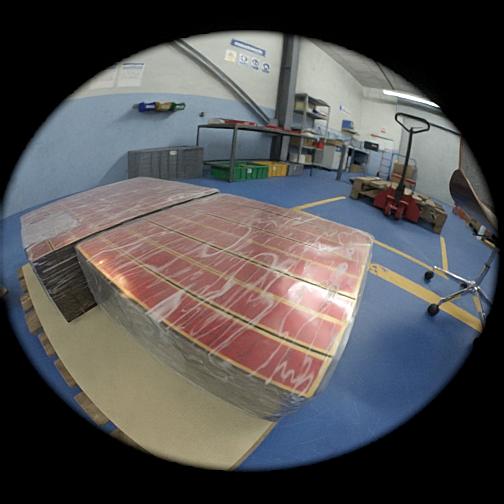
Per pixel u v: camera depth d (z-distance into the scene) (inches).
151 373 15.16
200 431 10.82
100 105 59.77
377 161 244.37
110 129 71.40
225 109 106.26
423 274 39.27
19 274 21.80
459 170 21.60
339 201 83.93
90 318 19.09
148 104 75.52
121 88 60.61
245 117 118.95
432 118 145.80
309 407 15.90
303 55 109.03
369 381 18.13
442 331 23.65
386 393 16.13
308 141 152.60
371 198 102.03
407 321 26.63
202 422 11.65
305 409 15.70
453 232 77.25
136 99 69.96
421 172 202.21
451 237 68.73
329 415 14.75
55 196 68.26
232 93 101.53
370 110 211.56
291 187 95.36
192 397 13.75
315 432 13.00
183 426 11.00
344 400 16.27
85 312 19.62
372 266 40.66
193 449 9.07
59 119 49.38
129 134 79.77
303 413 15.27
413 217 72.98
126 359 15.85
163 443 9.05
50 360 14.84
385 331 25.16
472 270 43.21
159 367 15.92
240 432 11.11
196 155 91.80
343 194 97.96
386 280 36.49
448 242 61.84
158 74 66.91
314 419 14.49
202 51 69.28
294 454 10.72
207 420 11.90
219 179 97.64
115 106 65.37
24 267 23.48
